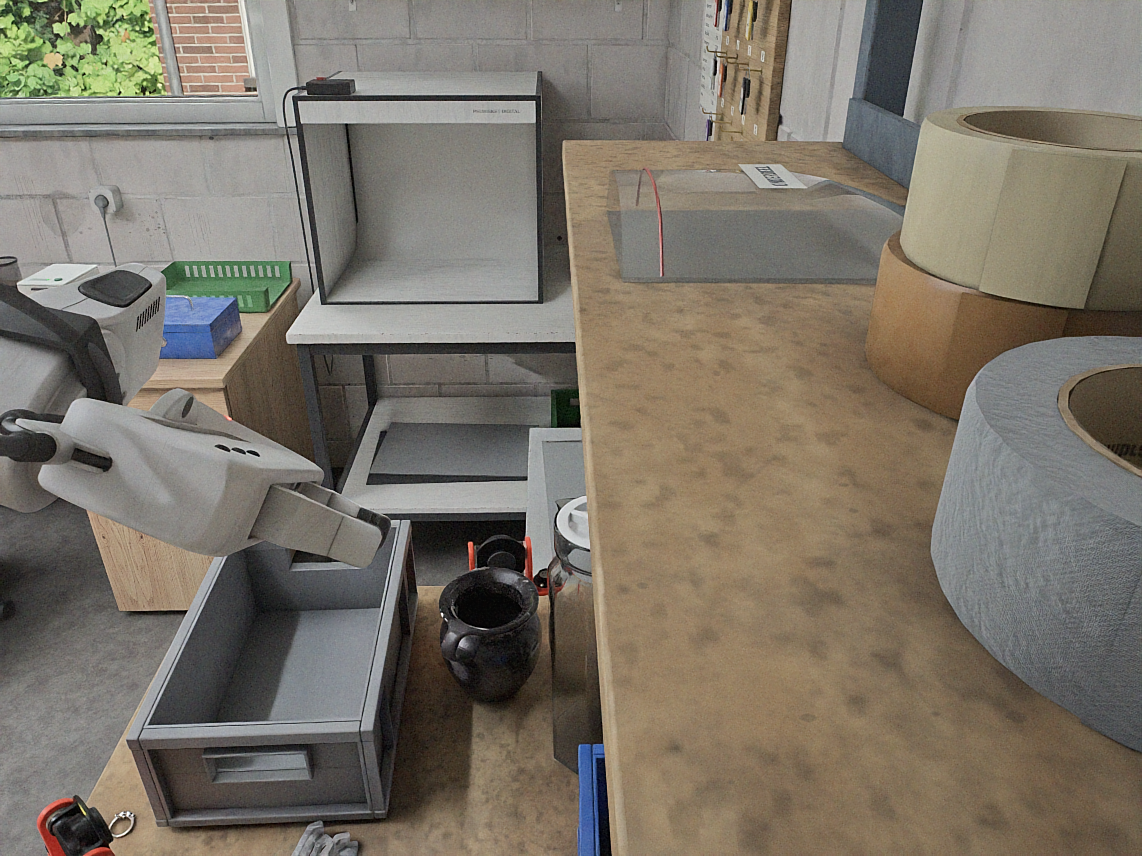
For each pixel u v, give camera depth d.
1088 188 0.255
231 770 0.726
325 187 2.181
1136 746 0.177
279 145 2.467
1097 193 0.255
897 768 0.175
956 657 0.203
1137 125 0.310
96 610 2.331
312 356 2.058
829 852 0.158
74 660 2.163
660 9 2.324
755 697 0.191
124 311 0.392
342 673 0.907
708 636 0.209
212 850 0.729
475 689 0.843
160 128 2.407
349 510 0.439
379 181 2.479
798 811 0.166
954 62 0.693
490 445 2.543
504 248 2.524
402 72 2.321
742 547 0.240
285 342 2.442
